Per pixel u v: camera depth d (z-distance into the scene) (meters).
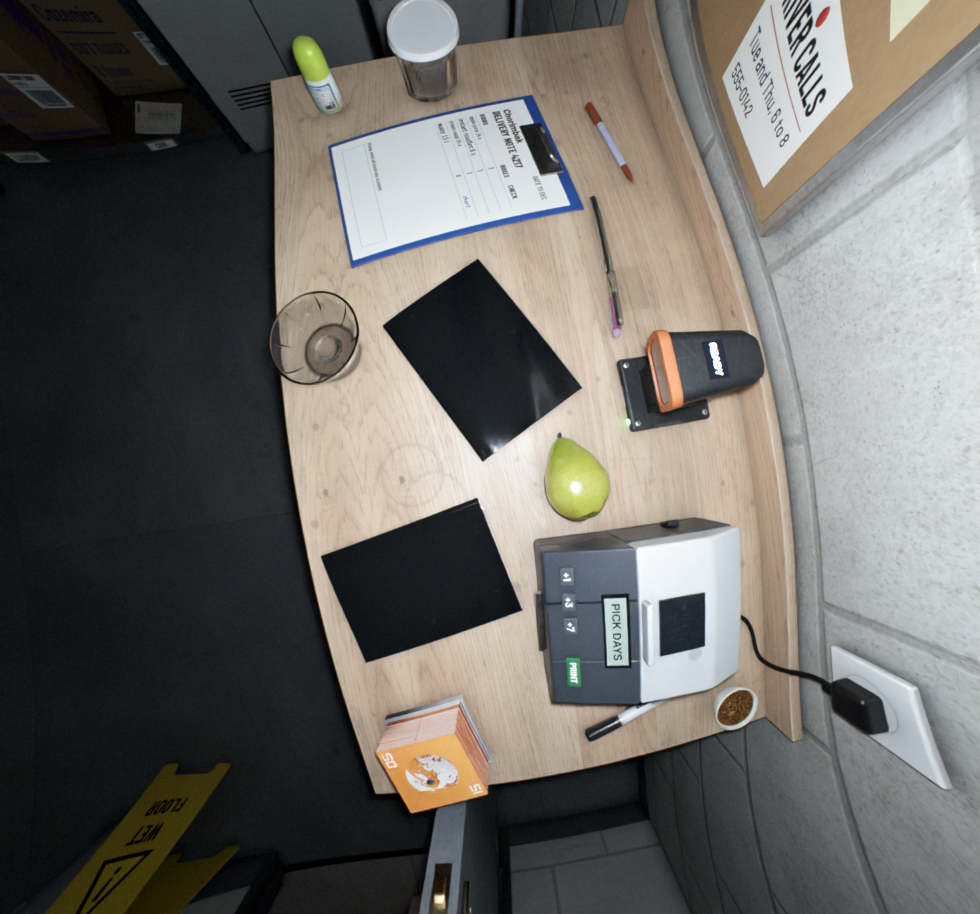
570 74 0.541
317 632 1.399
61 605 1.398
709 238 0.496
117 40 1.200
